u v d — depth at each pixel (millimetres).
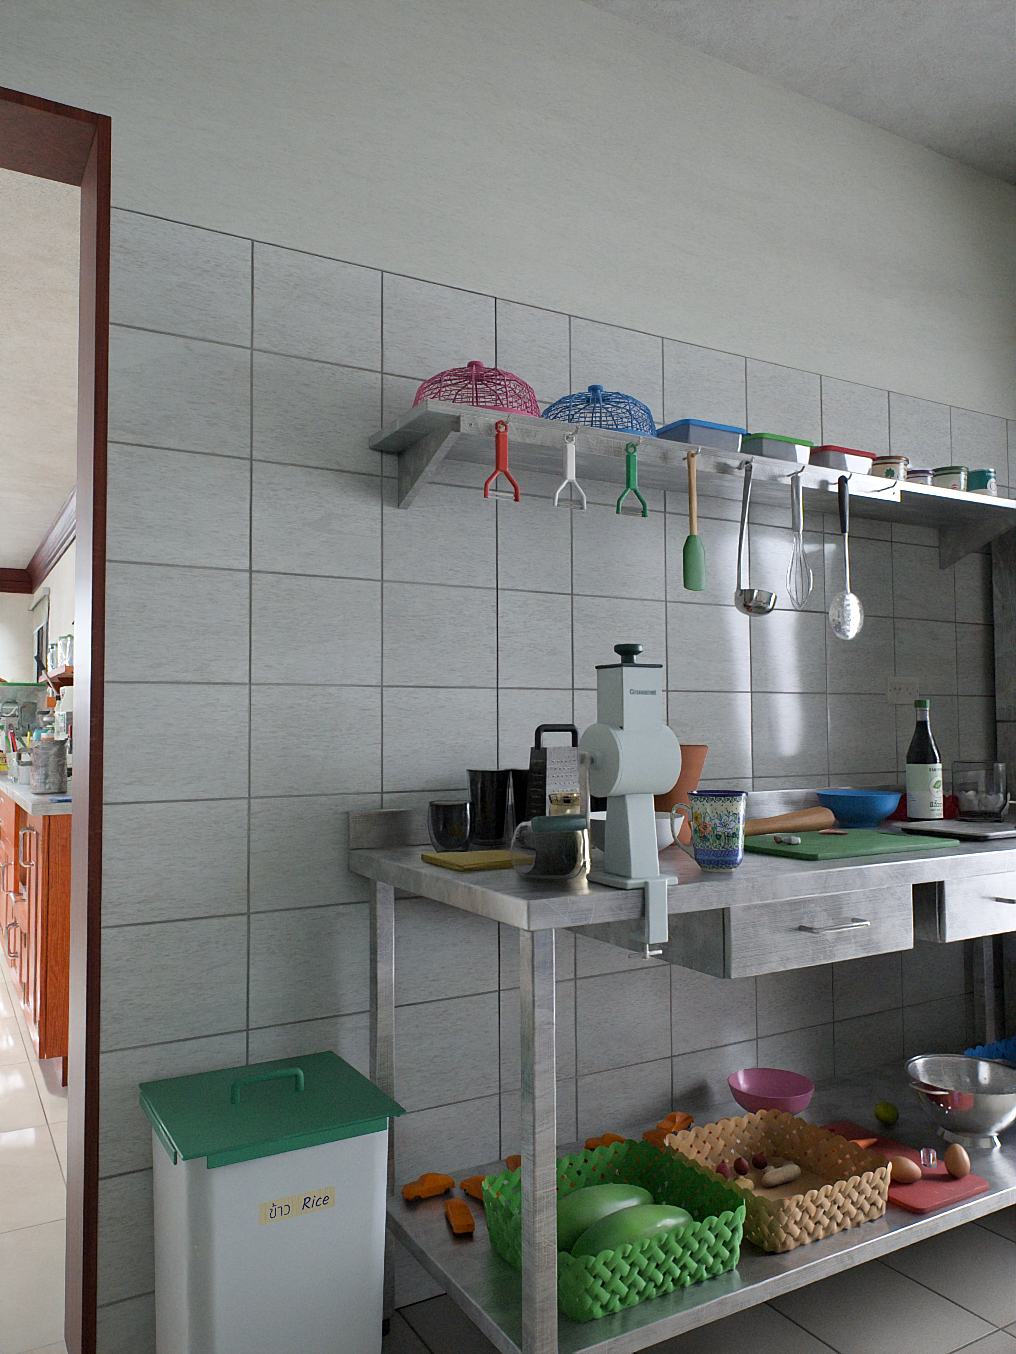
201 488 1747
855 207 2615
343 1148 1457
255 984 1756
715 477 2137
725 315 2373
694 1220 1651
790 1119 1930
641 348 2244
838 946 1644
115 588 1669
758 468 2038
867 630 2570
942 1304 1865
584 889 1375
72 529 7197
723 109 2398
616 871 1417
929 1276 1960
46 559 8756
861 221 2624
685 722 2260
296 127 1861
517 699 2045
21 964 3670
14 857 4017
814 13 2244
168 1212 1470
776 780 2390
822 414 2522
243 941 1749
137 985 1660
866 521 2585
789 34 2312
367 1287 1471
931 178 2775
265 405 1810
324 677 1843
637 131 2264
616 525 2188
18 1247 2090
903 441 2670
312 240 1867
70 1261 1721
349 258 1903
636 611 2205
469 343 2025
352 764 1862
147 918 1672
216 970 1724
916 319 2718
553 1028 1344
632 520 2210
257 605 1787
